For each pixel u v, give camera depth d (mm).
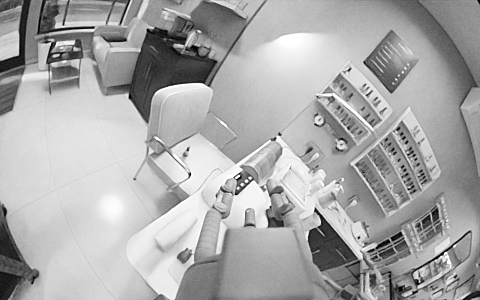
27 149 508
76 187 754
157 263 315
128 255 284
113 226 804
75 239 565
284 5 862
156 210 1082
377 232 1028
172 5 1330
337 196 1176
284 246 52
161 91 672
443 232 526
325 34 824
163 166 853
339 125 1014
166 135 805
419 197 736
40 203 475
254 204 518
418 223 708
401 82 638
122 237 800
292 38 957
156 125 718
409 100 647
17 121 448
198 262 76
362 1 545
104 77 1200
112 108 1368
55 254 399
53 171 658
